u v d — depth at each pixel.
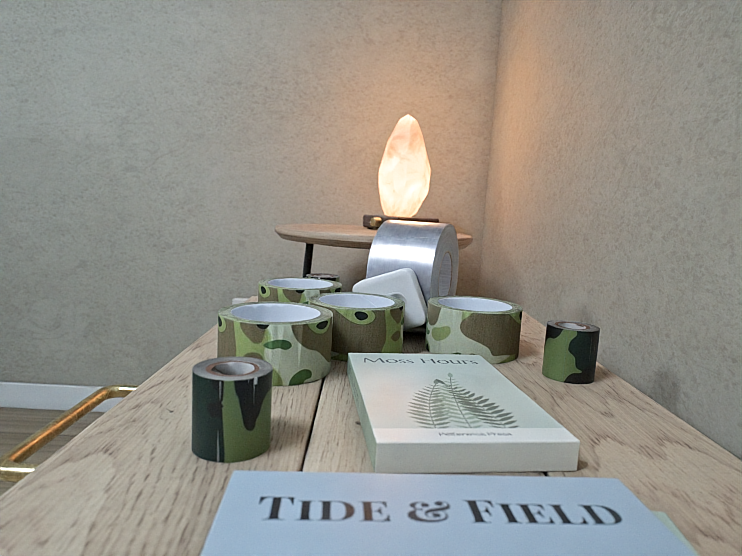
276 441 0.345
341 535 0.231
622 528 0.248
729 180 0.473
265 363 0.341
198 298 1.466
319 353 0.464
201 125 1.403
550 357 0.507
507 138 1.245
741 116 0.462
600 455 0.351
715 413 0.475
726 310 0.468
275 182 1.425
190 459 0.315
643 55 0.636
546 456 0.322
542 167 0.983
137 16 1.364
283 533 0.230
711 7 0.511
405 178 1.134
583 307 0.769
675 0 0.574
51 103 1.391
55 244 1.441
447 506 0.259
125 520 0.253
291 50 1.380
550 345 0.507
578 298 0.788
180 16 1.366
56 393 1.485
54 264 1.448
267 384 0.323
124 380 1.495
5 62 1.376
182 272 1.455
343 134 1.410
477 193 1.435
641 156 0.628
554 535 0.240
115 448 0.323
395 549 0.224
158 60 1.380
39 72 1.380
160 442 0.334
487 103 1.404
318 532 0.233
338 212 1.438
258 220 1.439
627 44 0.678
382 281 0.610
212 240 1.444
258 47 1.378
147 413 0.377
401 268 0.621
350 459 0.326
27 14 1.361
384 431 0.321
